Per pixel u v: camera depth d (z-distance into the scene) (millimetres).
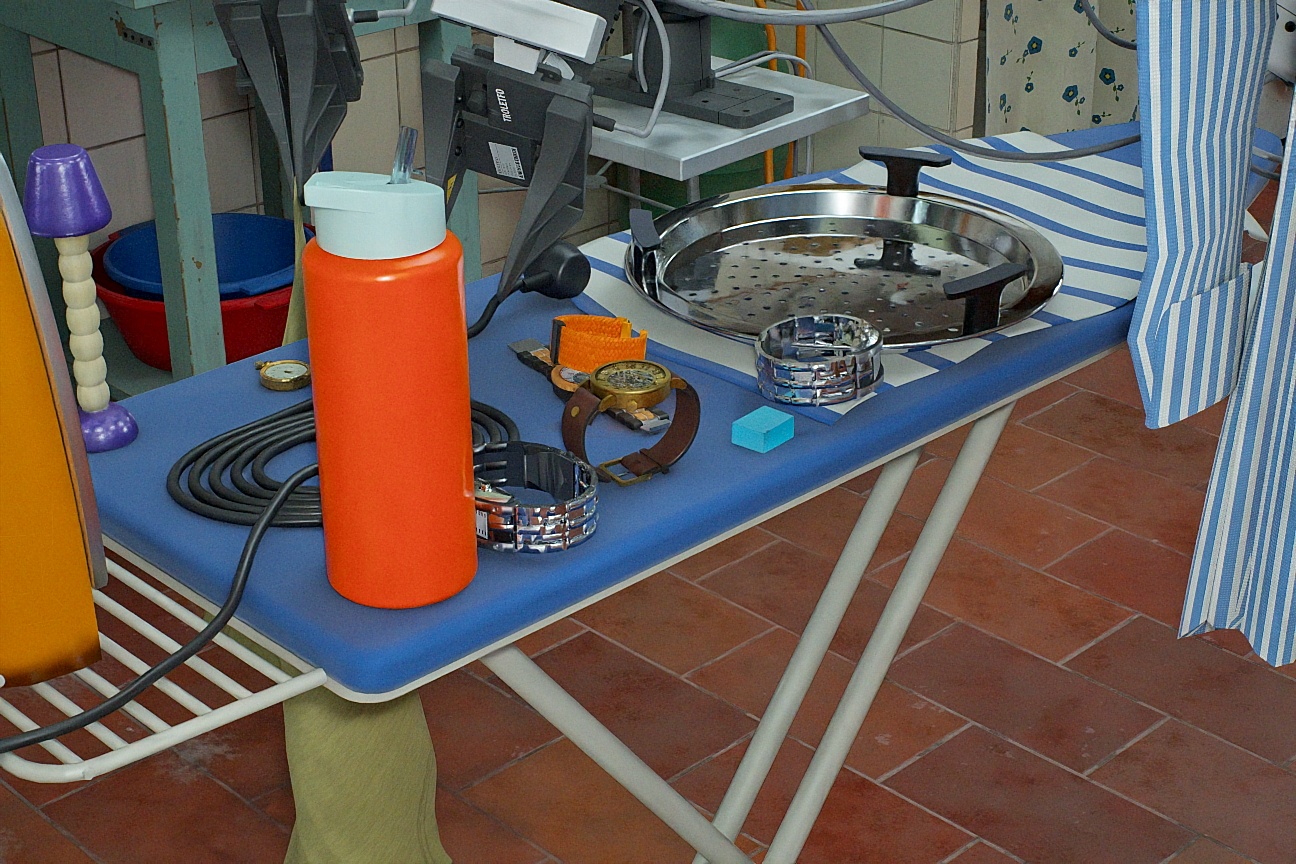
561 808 2362
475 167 1263
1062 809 2353
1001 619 2724
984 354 1284
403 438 973
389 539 995
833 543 2910
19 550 964
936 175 1579
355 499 989
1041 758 2443
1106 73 3860
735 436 1172
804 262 1396
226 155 3261
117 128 3113
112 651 1017
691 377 1256
